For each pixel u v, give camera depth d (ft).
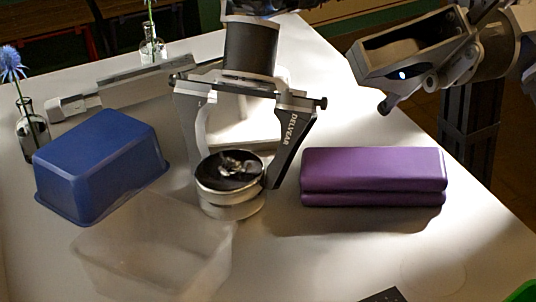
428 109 8.293
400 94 1.862
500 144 7.668
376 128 2.694
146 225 2.301
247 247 2.196
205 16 7.718
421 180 2.245
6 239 2.276
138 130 2.435
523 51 1.933
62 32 7.156
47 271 2.150
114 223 2.316
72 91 3.023
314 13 8.302
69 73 3.153
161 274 2.119
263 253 2.172
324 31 8.519
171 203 2.386
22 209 2.396
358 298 2.007
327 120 2.754
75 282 2.108
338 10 8.432
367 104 2.835
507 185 7.099
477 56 1.744
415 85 1.848
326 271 2.098
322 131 2.694
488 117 3.042
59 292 2.078
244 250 2.186
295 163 2.537
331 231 2.239
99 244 2.238
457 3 2.843
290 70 3.087
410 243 2.179
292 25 3.445
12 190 2.483
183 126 2.383
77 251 2.216
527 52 1.930
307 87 2.963
